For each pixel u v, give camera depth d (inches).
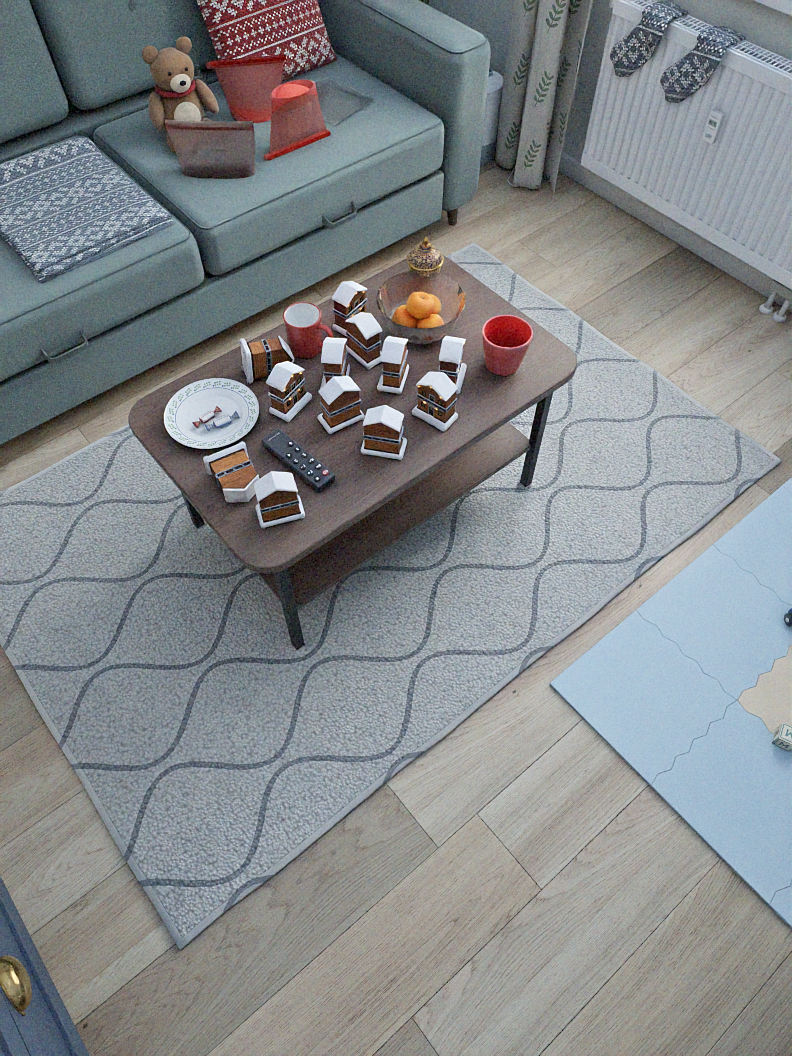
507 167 115.10
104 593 75.61
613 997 56.91
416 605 74.80
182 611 74.49
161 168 85.62
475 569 77.05
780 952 58.51
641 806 64.51
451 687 69.90
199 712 68.85
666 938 59.05
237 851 62.16
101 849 62.69
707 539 79.29
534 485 82.89
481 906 60.30
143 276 78.35
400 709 68.77
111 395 90.71
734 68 84.40
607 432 87.02
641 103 95.52
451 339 64.56
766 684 70.07
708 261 104.12
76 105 90.19
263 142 88.49
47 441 86.81
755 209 91.31
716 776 65.47
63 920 59.83
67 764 66.54
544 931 59.34
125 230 78.11
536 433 75.67
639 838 63.10
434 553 78.11
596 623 73.98
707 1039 55.46
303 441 63.68
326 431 64.28
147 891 60.54
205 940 59.03
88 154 85.65
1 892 55.76
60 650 72.04
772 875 61.14
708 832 62.95
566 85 102.94
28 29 81.80
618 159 102.56
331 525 59.01
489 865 61.96
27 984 46.45
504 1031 55.77
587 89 105.14
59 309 74.75
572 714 68.95
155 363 87.37
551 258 104.63
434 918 59.84
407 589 75.79
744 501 81.96
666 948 58.67
